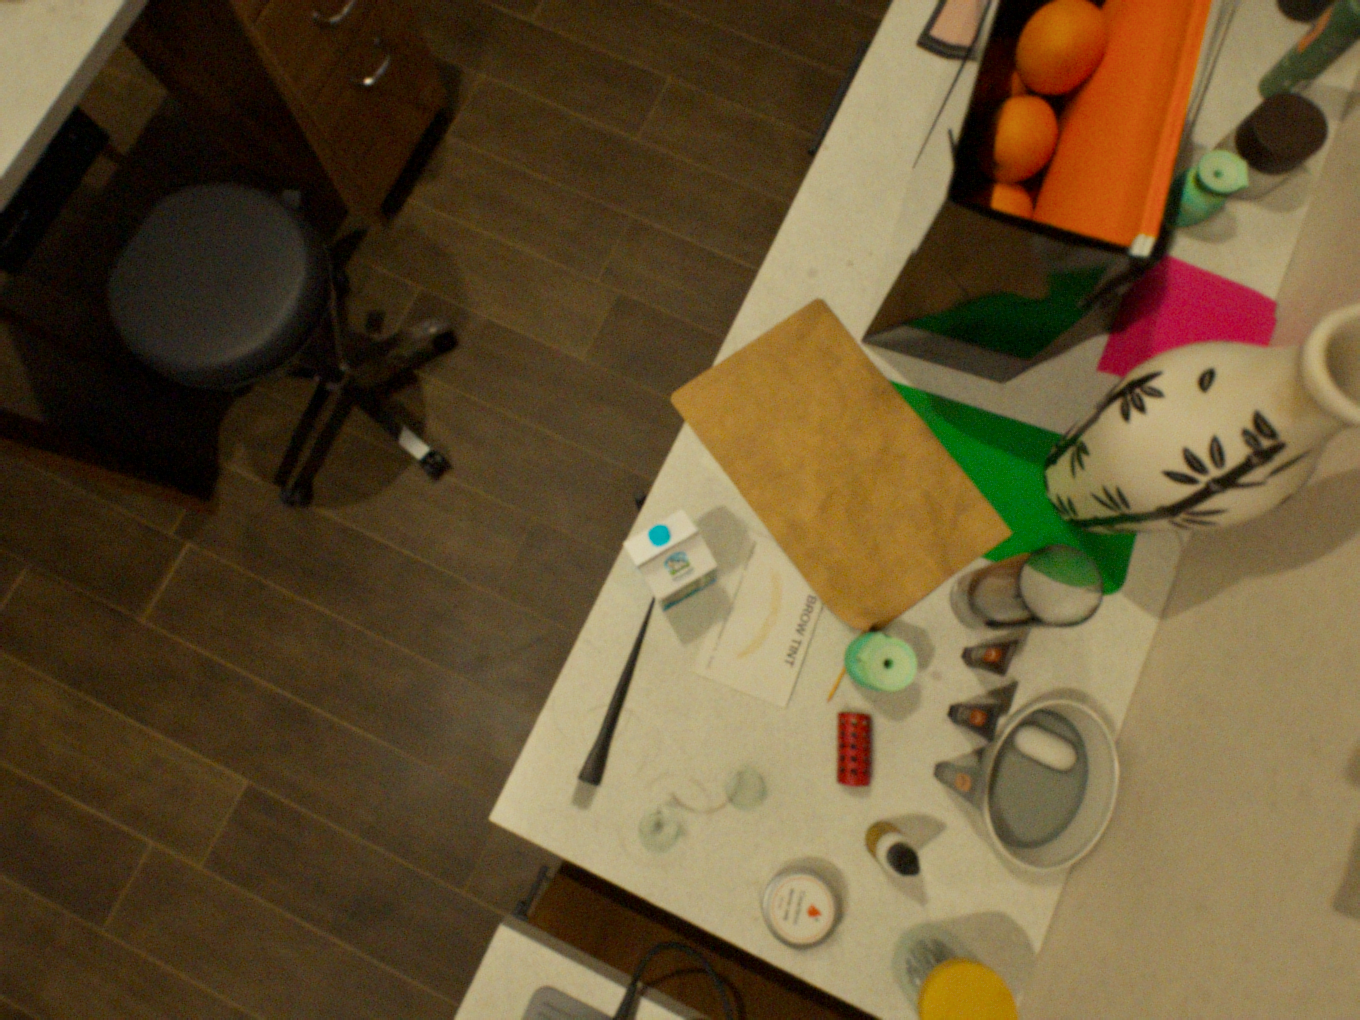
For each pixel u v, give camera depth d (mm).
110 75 1848
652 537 621
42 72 980
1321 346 434
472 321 1728
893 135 800
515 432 1680
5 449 1138
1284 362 468
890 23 824
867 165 794
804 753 687
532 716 1569
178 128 1821
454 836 1528
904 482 724
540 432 1679
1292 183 787
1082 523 692
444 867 1517
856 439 735
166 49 1405
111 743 1564
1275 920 456
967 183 754
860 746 659
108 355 1718
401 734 1564
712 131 1812
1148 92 551
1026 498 725
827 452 733
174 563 1631
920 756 686
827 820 677
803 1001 816
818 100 1825
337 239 1766
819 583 707
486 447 1674
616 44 1856
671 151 1803
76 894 1512
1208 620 643
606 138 1810
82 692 1583
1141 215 503
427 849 1524
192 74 1457
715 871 670
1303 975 425
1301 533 583
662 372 1703
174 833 1532
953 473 724
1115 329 751
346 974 1483
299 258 1171
